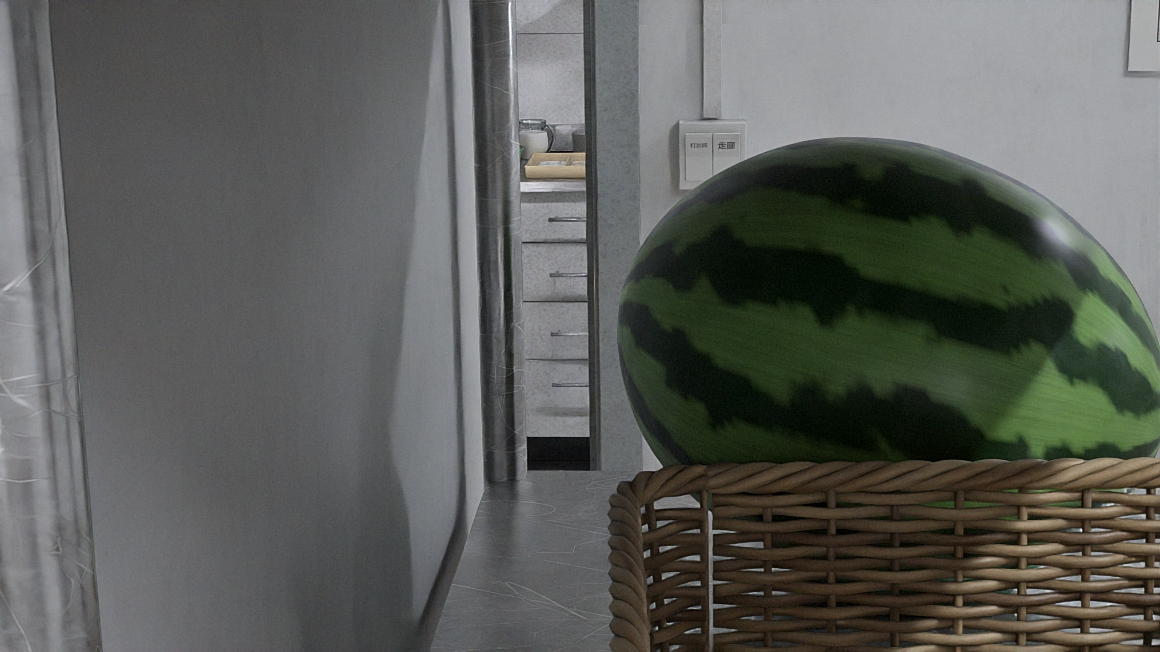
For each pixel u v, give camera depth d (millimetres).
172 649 459
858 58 2336
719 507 663
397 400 804
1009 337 742
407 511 831
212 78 497
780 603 667
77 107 389
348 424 691
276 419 572
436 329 924
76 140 388
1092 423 754
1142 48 2306
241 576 528
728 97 2357
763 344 759
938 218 764
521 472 1029
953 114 2345
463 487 1030
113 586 413
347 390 689
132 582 426
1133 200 2357
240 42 528
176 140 463
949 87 2337
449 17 974
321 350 641
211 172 496
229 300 515
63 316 280
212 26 497
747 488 661
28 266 272
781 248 768
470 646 806
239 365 526
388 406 780
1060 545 666
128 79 424
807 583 668
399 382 809
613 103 2356
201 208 486
